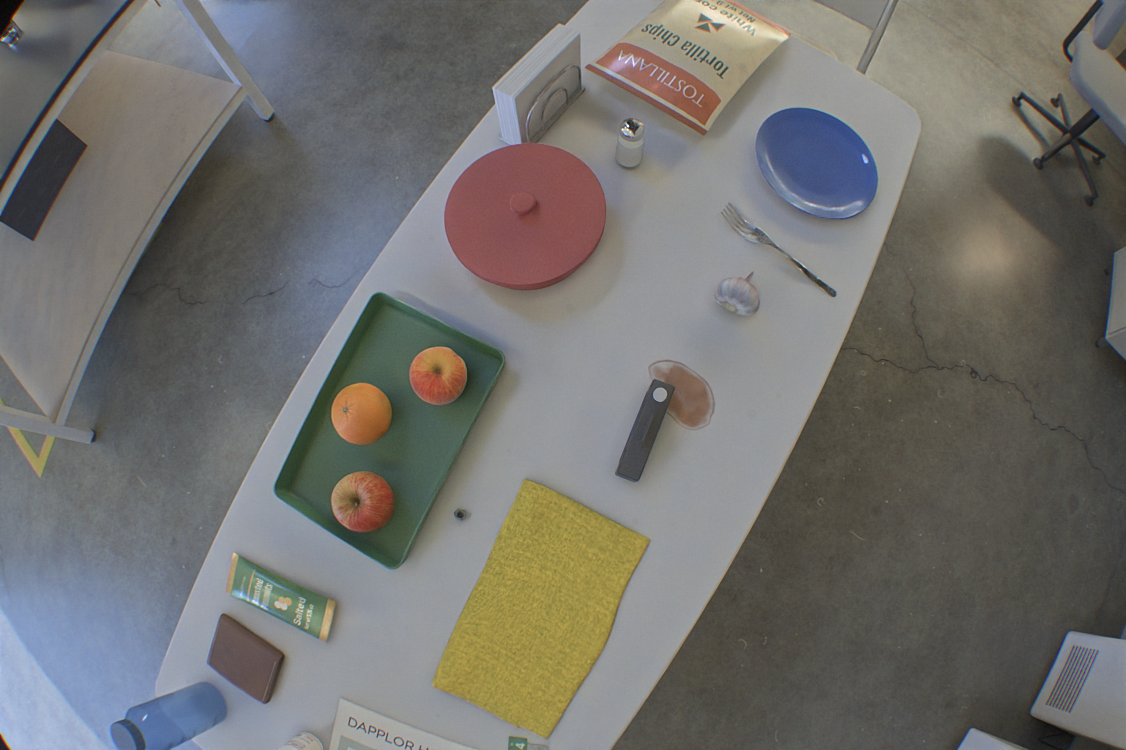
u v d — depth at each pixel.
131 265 1.392
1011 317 1.560
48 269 1.362
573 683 0.695
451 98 1.691
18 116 0.816
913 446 1.488
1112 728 0.894
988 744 1.154
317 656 0.699
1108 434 1.485
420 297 0.791
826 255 0.802
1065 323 1.559
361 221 1.612
